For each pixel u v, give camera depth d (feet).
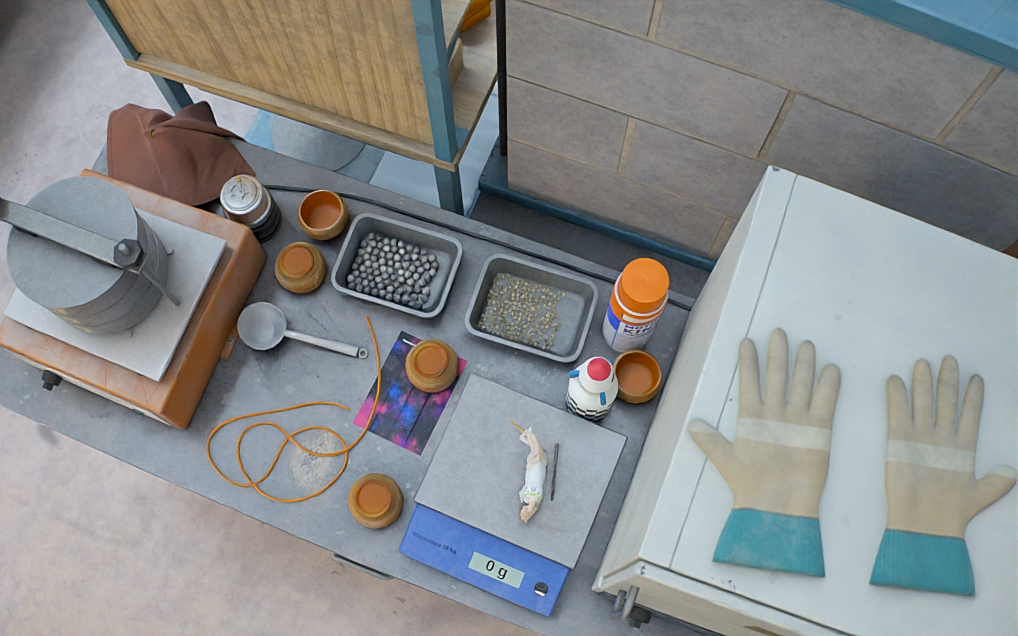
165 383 4.832
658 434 4.326
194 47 5.183
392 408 5.225
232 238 5.051
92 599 7.419
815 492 3.220
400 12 4.127
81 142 8.567
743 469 3.242
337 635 7.348
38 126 8.625
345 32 4.460
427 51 4.286
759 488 3.224
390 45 4.429
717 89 4.177
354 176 7.345
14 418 7.839
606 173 5.329
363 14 4.250
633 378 5.238
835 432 3.309
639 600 4.277
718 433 3.289
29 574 7.472
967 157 3.898
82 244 4.273
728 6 3.622
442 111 4.786
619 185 5.405
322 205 5.529
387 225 5.400
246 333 5.282
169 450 5.168
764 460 3.253
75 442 7.780
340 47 4.615
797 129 4.218
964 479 3.231
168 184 5.424
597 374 4.524
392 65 4.604
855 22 3.414
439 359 5.119
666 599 3.703
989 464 3.270
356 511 4.919
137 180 5.620
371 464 5.143
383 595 7.434
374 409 5.210
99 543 7.545
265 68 5.126
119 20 5.180
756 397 3.317
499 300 5.379
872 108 3.854
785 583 3.167
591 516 4.828
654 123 4.667
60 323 4.831
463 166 7.337
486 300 5.369
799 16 3.511
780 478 3.240
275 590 7.445
